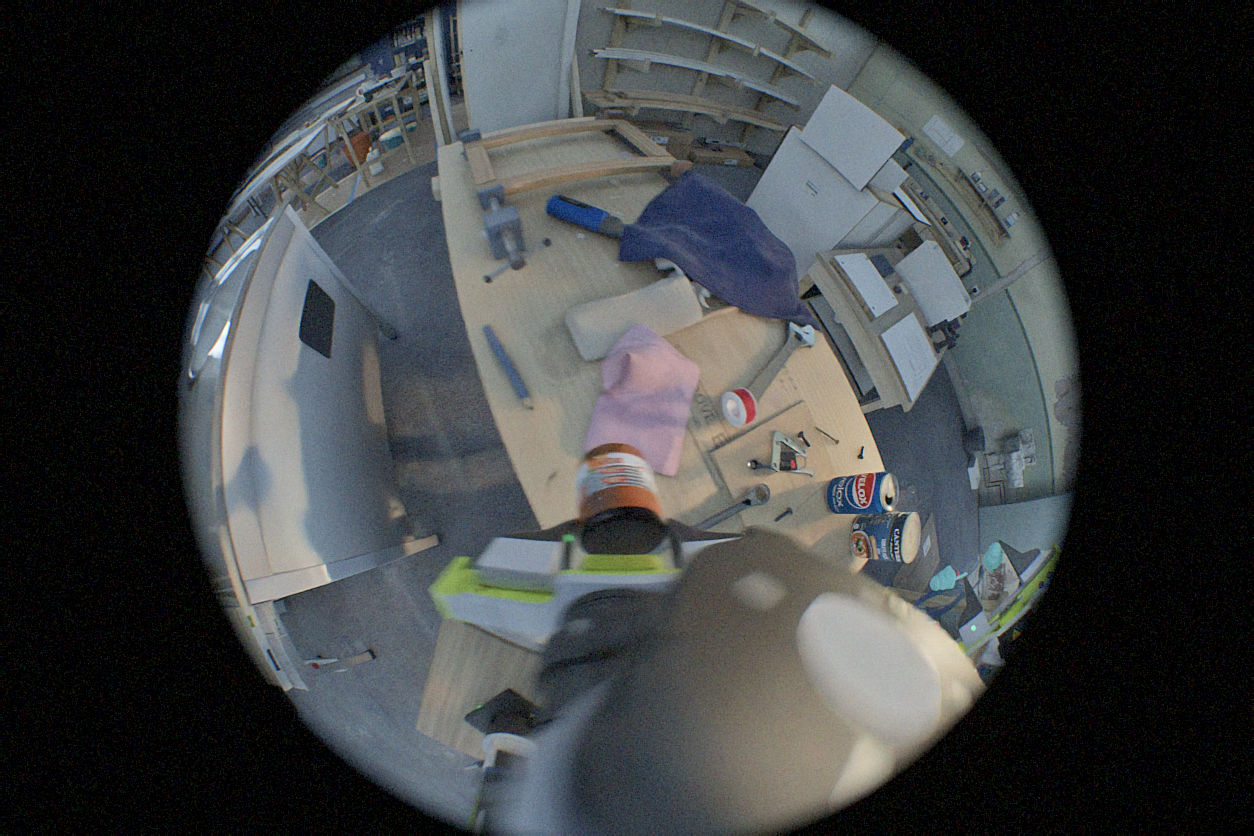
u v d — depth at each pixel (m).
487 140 0.441
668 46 0.864
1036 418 0.843
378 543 0.549
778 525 0.378
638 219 0.487
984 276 1.102
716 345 0.440
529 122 1.110
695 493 0.375
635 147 0.554
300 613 0.572
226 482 0.131
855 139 0.551
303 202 1.036
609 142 0.577
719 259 0.446
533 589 0.115
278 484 0.271
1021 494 1.037
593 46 0.786
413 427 0.996
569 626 0.080
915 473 1.430
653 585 0.103
